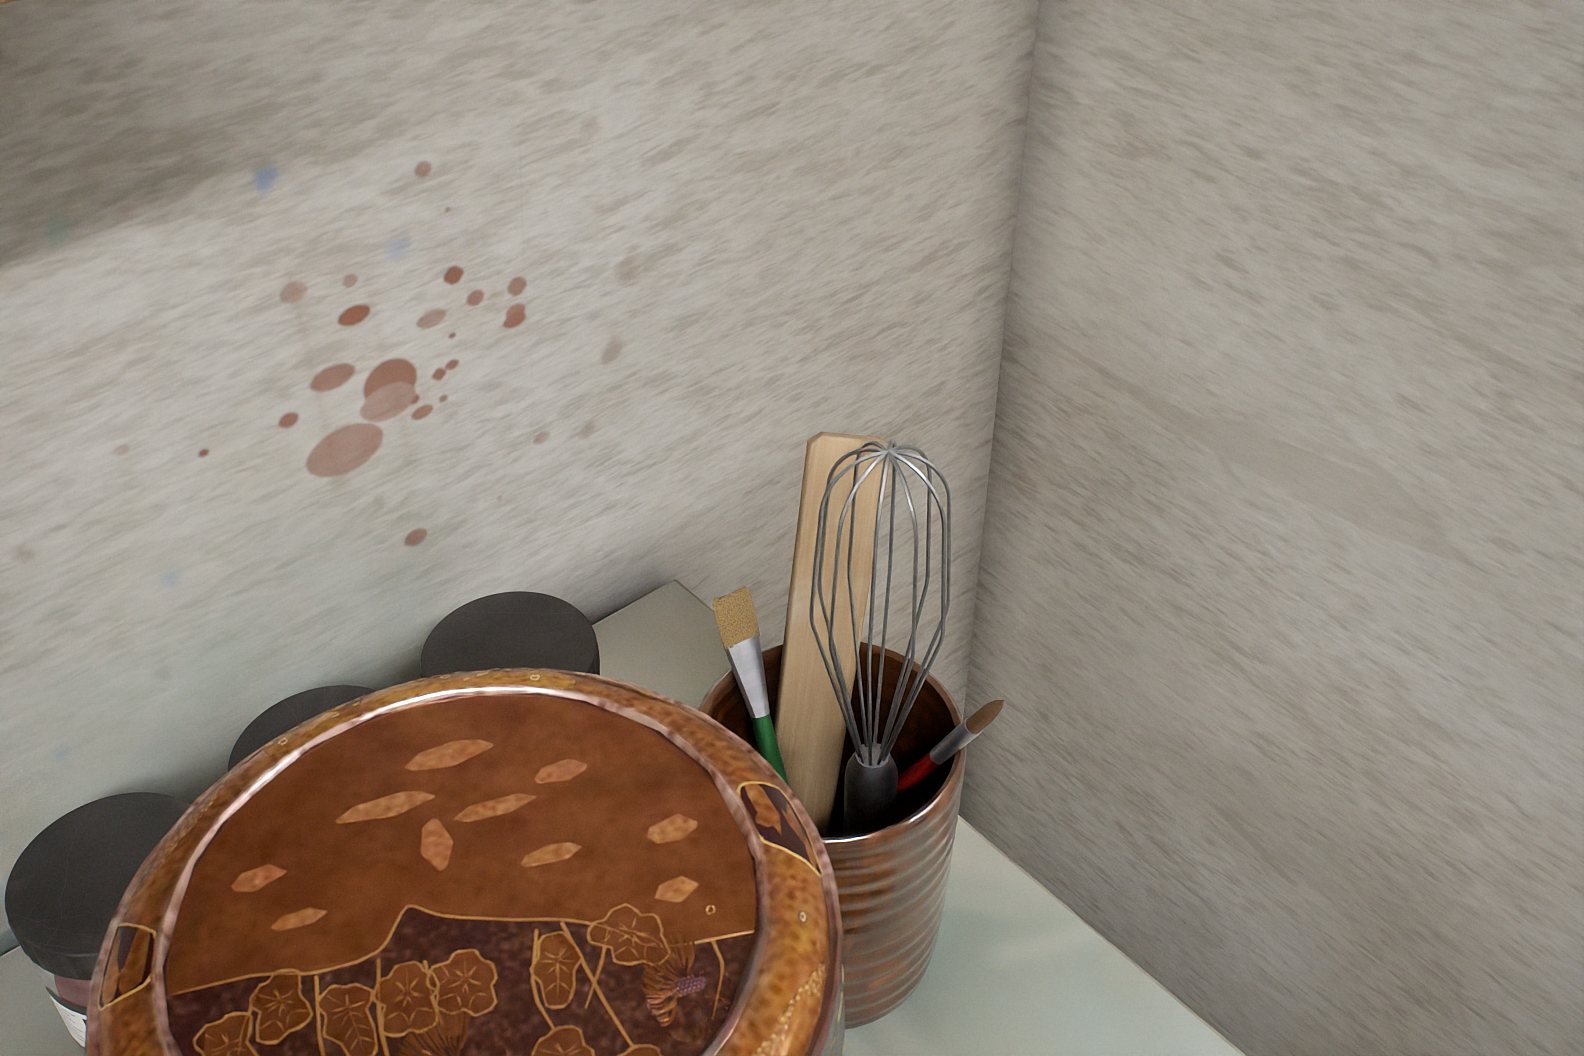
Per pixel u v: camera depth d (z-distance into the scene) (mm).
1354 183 777
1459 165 730
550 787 400
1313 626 927
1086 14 860
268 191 626
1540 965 905
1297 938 1062
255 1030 348
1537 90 687
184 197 604
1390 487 840
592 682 432
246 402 668
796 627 652
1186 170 854
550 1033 346
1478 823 894
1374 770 939
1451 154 731
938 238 930
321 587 748
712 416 875
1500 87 699
